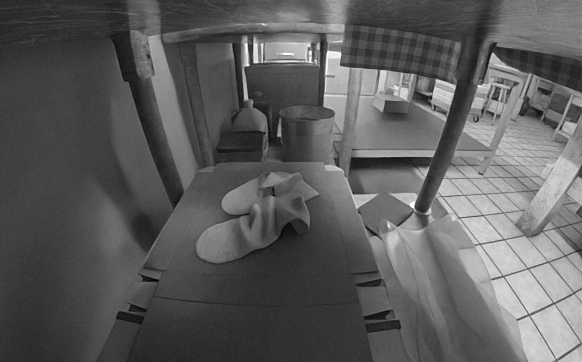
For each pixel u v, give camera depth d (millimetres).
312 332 205
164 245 300
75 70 240
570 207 1017
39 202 195
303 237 323
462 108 335
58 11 91
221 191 419
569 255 706
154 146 369
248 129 974
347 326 209
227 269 272
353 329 205
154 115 344
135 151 412
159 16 200
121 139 366
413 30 340
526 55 259
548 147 2008
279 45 2576
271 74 1272
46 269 193
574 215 944
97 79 289
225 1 178
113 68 323
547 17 85
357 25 376
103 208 317
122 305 331
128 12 152
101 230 308
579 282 571
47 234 203
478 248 849
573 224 879
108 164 332
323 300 237
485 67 280
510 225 949
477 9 125
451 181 1340
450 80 449
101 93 303
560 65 199
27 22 85
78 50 238
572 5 55
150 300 229
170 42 477
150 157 469
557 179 697
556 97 2737
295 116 894
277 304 233
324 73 1159
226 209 372
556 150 1941
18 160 166
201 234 322
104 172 322
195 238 316
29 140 180
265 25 468
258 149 778
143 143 440
